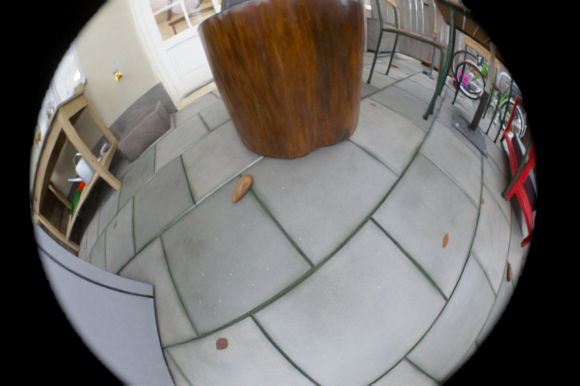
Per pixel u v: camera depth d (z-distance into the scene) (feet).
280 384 0.547
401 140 1.720
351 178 1.547
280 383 0.555
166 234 1.542
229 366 0.678
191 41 3.245
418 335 0.537
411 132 1.775
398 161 1.551
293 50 0.838
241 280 1.177
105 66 1.340
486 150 1.199
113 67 1.602
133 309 0.696
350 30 0.766
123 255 1.428
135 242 1.536
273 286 1.118
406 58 4.812
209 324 0.947
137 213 1.836
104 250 1.515
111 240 1.621
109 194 2.454
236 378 0.588
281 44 0.787
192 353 0.730
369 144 1.764
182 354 0.700
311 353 0.732
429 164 1.434
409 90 2.540
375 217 1.275
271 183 1.686
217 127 2.603
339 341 0.756
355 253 1.148
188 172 2.063
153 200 1.909
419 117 1.947
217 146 2.252
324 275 1.103
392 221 1.214
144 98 3.021
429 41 1.012
